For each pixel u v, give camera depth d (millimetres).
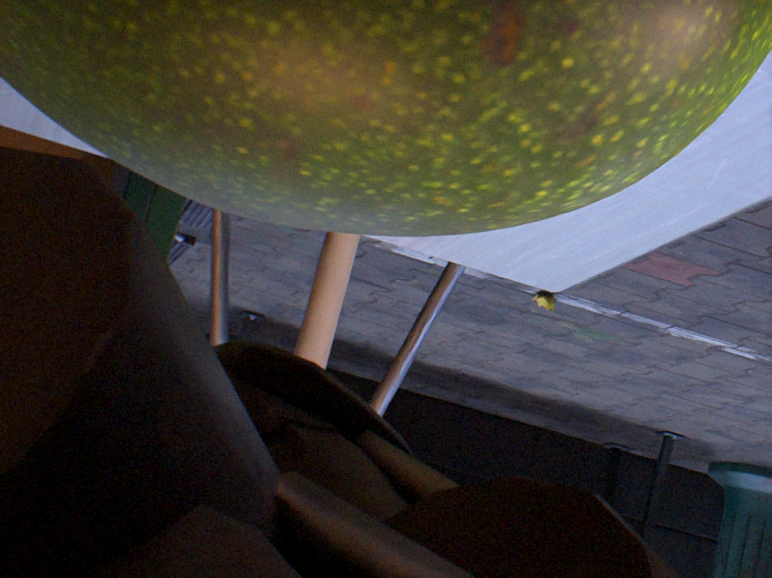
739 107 289
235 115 136
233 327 6017
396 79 133
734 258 3959
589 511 69
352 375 6369
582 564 68
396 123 135
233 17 131
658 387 5430
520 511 71
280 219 151
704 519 6682
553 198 145
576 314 4772
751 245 3840
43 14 137
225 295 1612
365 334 5635
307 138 137
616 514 69
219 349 93
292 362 90
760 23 144
